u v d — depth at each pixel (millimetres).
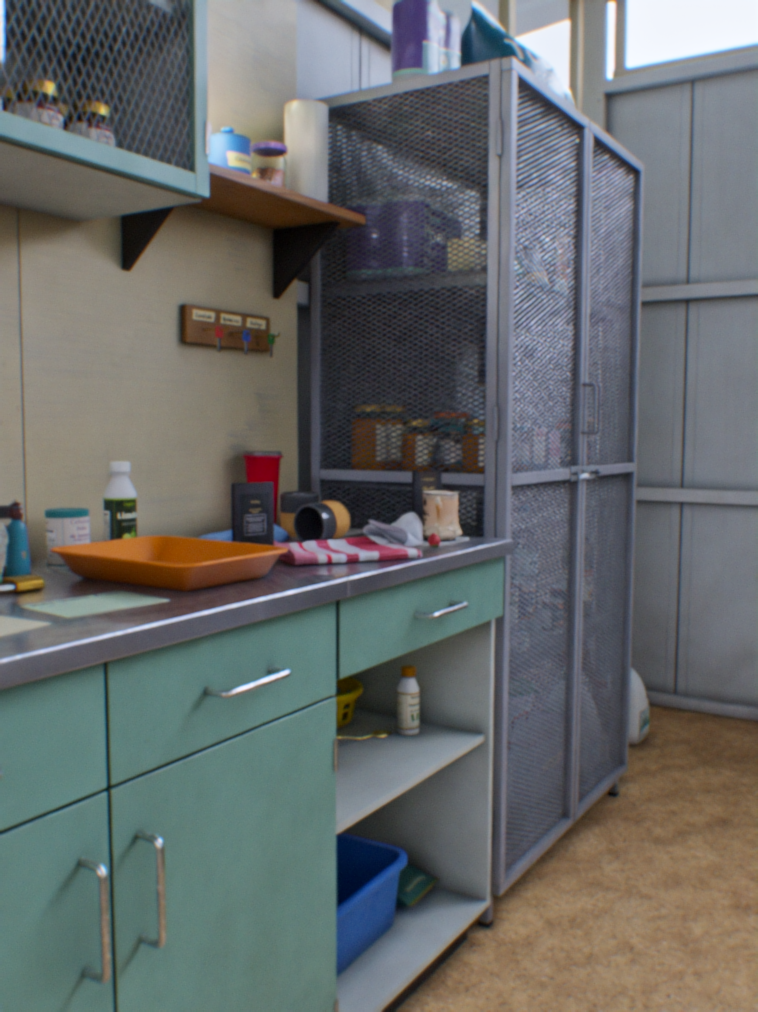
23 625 1044
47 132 1201
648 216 3679
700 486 3649
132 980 1087
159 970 1125
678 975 1883
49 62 1537
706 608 3669
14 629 1023
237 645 1220
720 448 3598
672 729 3451
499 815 2030
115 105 1537
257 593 1265
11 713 930
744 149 3472
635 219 2659
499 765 2022
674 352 3665
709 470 3626
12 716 932
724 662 3647
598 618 2560
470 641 1955
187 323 1831
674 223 3628
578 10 3582
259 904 1285
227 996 1236
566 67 3612
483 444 1994
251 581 1364
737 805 2747
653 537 3761
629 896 2208
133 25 1457
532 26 3325
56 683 976
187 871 1159
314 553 1548
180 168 1471
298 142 1943
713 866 2360
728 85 3485
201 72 1432
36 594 1248
